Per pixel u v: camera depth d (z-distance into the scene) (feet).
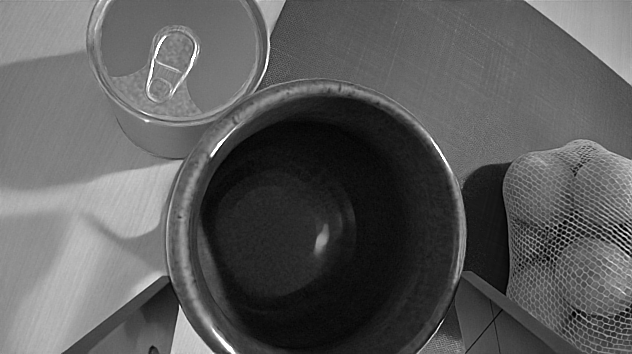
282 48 0.900
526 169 0.924
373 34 0.976
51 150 0.738
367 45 0.968
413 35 1.013
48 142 0.738
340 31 0.949
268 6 0.904
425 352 0.938
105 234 0.756
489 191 1.039
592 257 0.757
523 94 1.113
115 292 0.751
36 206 0.721
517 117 1.096
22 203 0.713
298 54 0.911
